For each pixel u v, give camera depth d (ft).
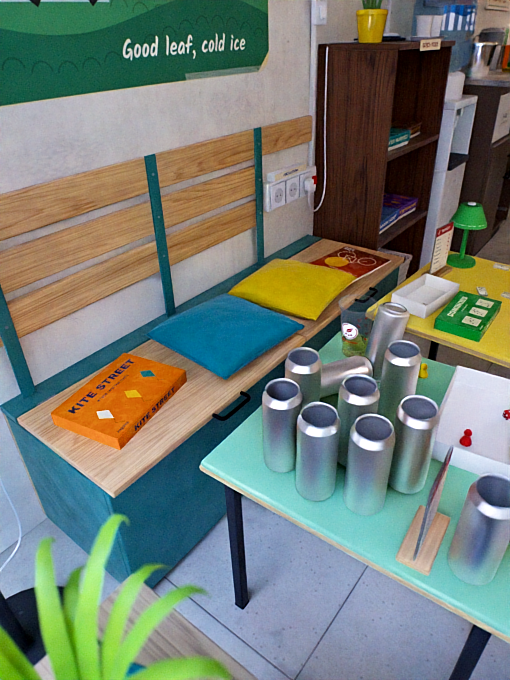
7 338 3.562
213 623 3.678
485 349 3.818
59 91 3.398
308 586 3.908
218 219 5.048
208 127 4.648
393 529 2.473
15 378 3.837
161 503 3.564
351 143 5.870
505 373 6.206
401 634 3.558
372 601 3.782
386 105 5.412
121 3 3.548
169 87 4.141
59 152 3.547
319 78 5.754
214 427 3.815
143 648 1.654
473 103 7.318
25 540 4.339
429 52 6.436
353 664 3.396
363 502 2.470
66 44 3.328
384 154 5.677
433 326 4.131
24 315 3.640
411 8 7.114
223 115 4.755
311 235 6.659
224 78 4.610
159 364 3.983
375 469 2.336
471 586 2.197
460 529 2.120
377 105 5.474
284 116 5.520
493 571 2.132
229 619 3.701
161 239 4.475
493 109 7.488
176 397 3.797
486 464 2.691
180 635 1.689
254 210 5.482
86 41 3.434
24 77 3.180
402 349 3.017
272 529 4.377
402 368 2.836
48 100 3.357
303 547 4.212
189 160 4.475
